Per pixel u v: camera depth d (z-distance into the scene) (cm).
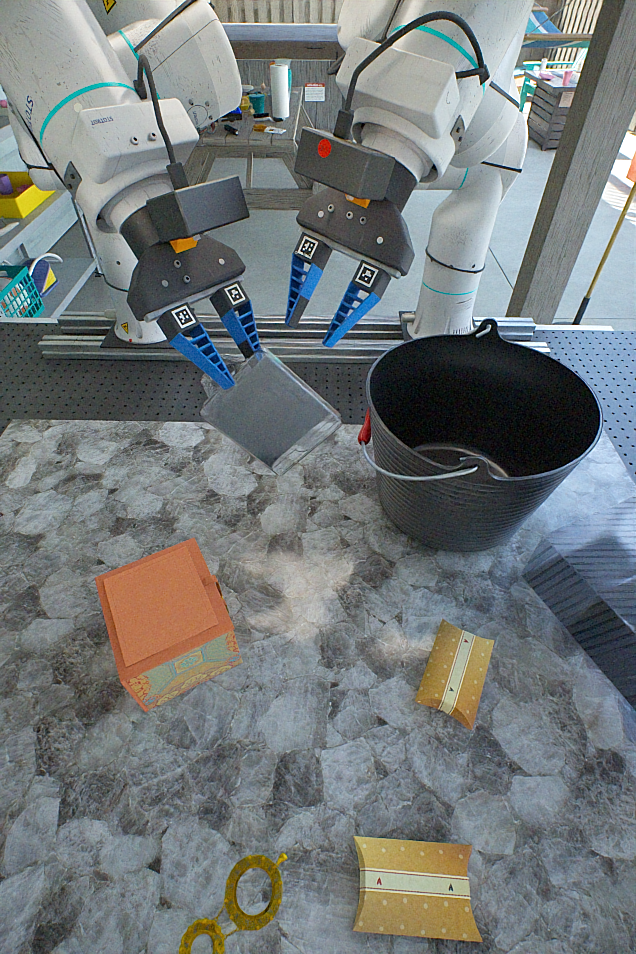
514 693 62.5
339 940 46.7
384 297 318.0
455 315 105.9
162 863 50.6
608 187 475.5
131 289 42.8
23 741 58.4
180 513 82.6
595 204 225.4
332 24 610.6
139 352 113.4
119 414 100.6
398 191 43.5
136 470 89.5
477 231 93.2
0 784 55.4
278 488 86.6
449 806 54.1
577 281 335.2
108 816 53.4
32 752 57.6
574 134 210.0
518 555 77.1
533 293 257.5
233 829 52.6
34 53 37.2
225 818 53.3
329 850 51.4
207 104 50.4
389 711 61.0
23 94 38.8
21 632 67.9
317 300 314.7
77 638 67.3
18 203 255.0
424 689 61.4
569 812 53.8
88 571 74.7
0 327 124.1
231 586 73.0
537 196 456.3
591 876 50.0
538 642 67.2
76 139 37.6
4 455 92.0
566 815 53.6
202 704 61.4
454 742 58.6
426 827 52.8
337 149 36.8
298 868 50.4
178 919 47.7
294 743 58.4
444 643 65.2
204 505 83.8
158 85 47.4
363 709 61.1
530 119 598.6
